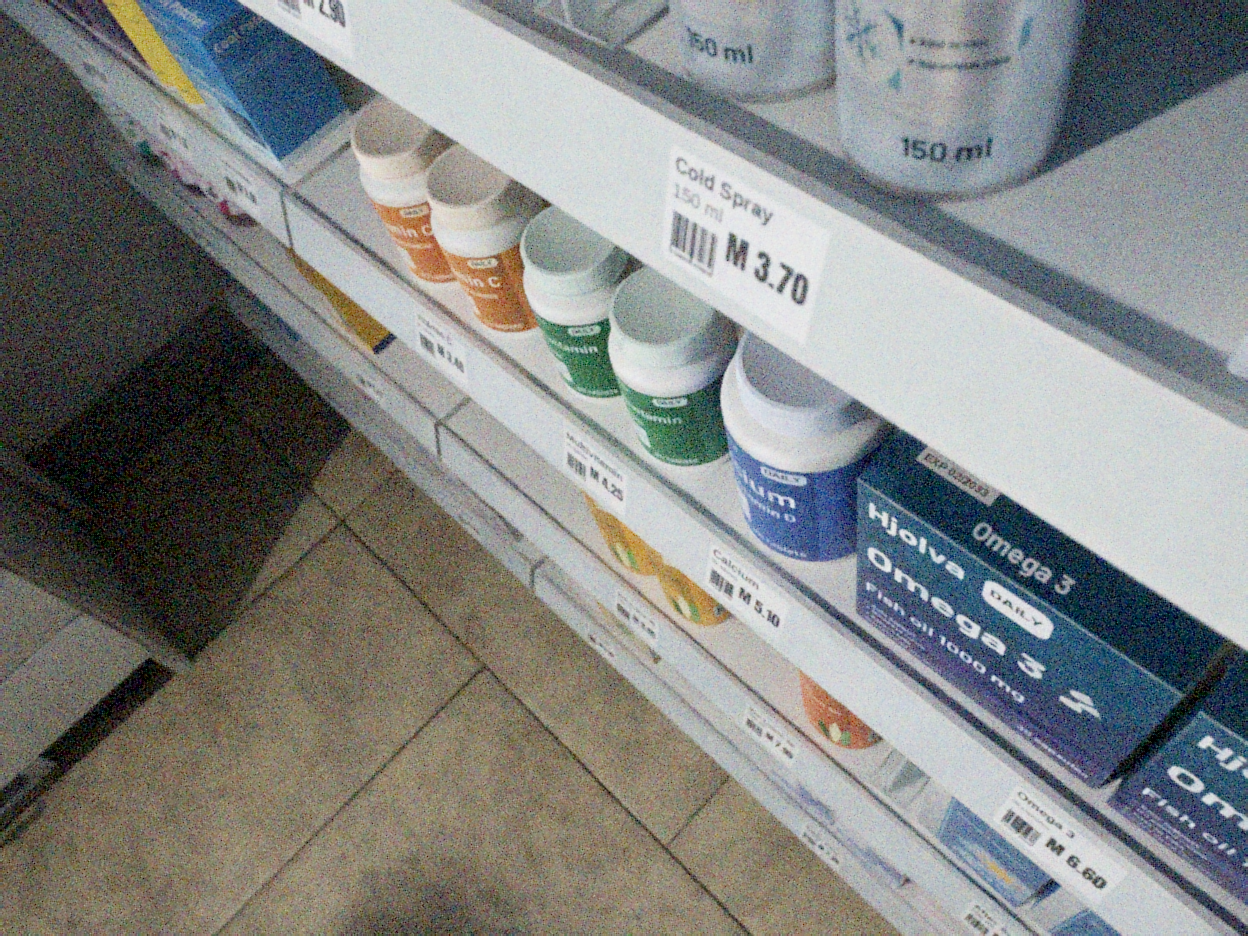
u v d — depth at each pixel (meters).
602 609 1.005
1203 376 0.173
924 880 0.636
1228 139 0.196
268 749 1.223
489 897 1.091
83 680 1.149
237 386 1.521
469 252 0.470
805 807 0.933
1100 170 0.199
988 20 0.165
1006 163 0.193
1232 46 0.208
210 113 0.674
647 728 1.150
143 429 1.463
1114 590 0.290
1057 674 0.320
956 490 0.314
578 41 0.247
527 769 1.152
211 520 1.407
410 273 0.568
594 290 0.431
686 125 0.223
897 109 0.185
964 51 0.170
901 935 1.001
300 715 1.237
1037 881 0.513
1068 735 0.351
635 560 0.722
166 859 1.178
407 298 0.560
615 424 0.492
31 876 1.199
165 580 1.372
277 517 1.389
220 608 1.334
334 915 1.111
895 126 0.189
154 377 1.427
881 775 0.648
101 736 1.273
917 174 0.196
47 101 1.136
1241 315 0.177
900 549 0.338
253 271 0.988
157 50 0.639
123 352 1.379
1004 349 0.190
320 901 1.122
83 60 0.765
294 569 1.342
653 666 1.027
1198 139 0.198
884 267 0.201
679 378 0.408
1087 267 0.188
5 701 1.086
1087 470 0.189
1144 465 0.180
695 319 0.398
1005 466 0.203
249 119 0.598
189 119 0.672
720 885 1.054
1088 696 0.316
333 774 1.192
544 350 0.523
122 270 1.312
